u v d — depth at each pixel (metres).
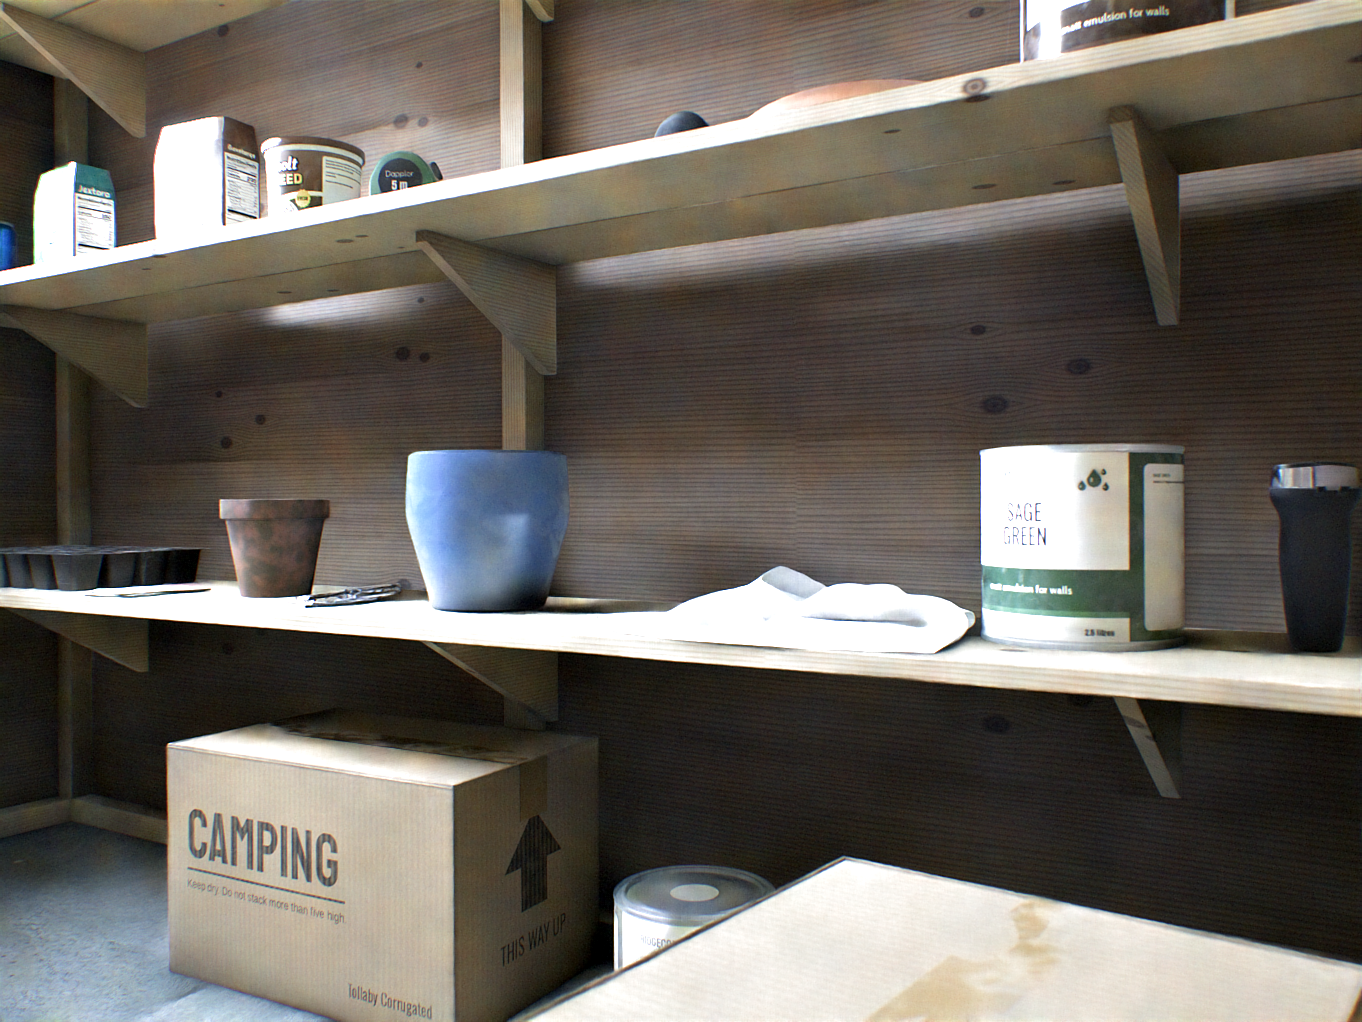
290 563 1.396
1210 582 1.043
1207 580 1.044
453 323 1.529
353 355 1.629
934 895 0.677
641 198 1.083
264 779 1.231
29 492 1.918
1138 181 0.881
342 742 1.313
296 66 1.690
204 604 1.310
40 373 1.935
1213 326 1.041
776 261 1.274
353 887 1.169
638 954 1.055
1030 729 1.129
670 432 1.349
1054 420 1.115
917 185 1.044
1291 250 1.007
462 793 1.117
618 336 1.387
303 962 1.203
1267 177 1.017
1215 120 0.870
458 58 1.522
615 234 1.228
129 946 1.387
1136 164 0.867
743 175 1.009
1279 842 1.014
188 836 1.290
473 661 1.260
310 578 1.428
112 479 1.937
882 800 1.211
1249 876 1.027
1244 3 1.026
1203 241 1.045
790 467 1.266
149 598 1.399
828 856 1.244
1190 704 1.052
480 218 1.156
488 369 1.497
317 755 1.246
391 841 1.144
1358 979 0.558
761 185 1.041
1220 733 1.039
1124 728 1.083
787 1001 0.536
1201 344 1.046
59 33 1.703
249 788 1.242
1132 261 1.077
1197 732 1.049
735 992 0.546
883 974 0.566
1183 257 1.054
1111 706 1.089
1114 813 1.088
